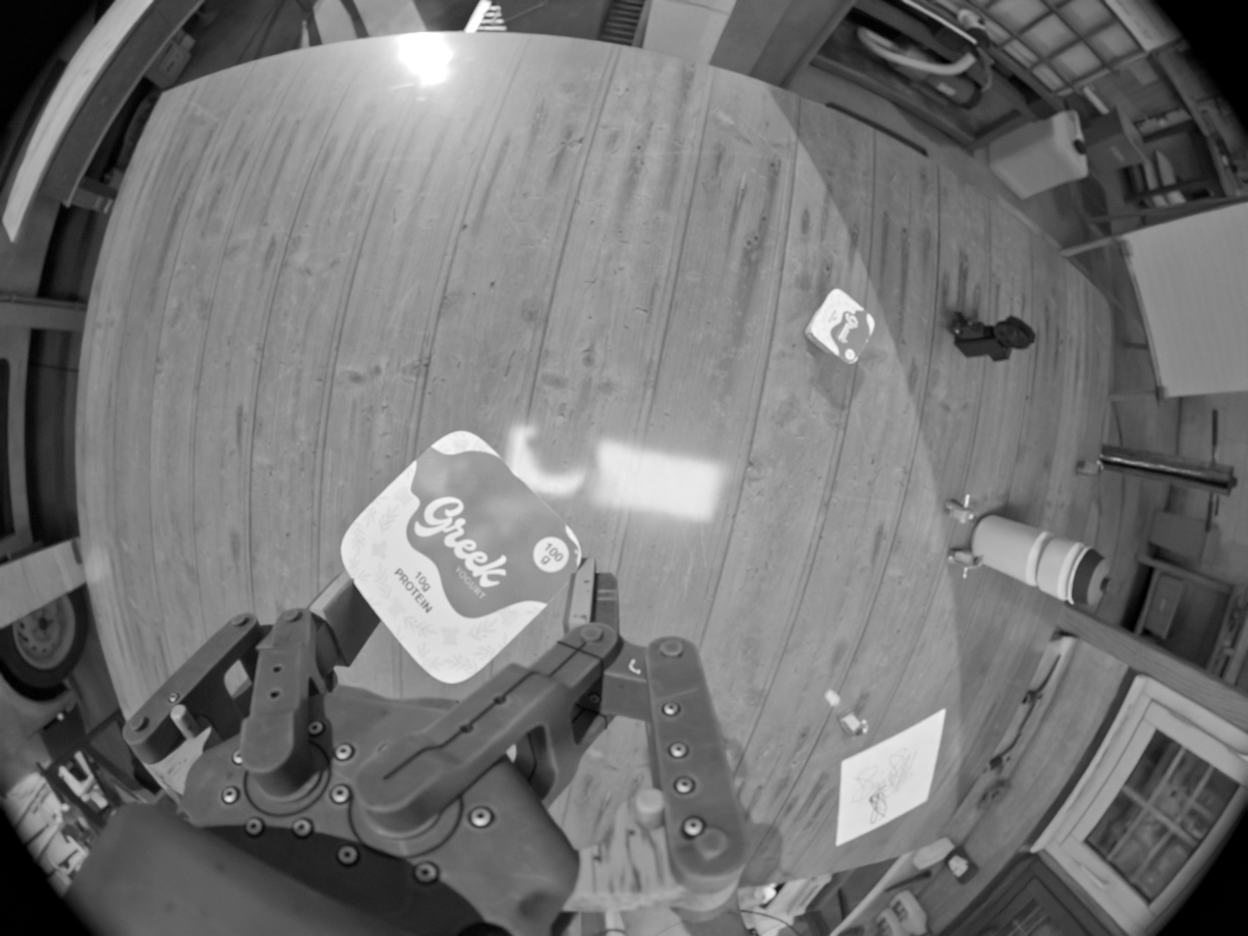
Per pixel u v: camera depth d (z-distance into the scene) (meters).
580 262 0.454
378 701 0.081
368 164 0.410
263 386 0.435
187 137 0.351
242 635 0.092
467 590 0.130
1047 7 0.365
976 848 0.866
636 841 0.059
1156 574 1.467
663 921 0.404
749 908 1.674
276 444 0.447
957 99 1.018
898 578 0.543
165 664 0.465
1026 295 0.507
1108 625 0.744
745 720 0.552
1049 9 0.366
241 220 0.397
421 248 0.434
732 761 0.562
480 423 0.468
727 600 0.522
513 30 0.678
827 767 0.586
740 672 0.539
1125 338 1.415
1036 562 0.416
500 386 0.465
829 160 0.456
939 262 0.487
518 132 0.423
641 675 0.097
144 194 0.354
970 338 0.468
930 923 0.834
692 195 0.452
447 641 0.124
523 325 0.458
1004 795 0.866
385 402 0.455
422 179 0.421
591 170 0.438
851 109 1.157
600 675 0.098
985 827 0.881
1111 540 1.576
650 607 0.514
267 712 0.064
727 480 0.501
